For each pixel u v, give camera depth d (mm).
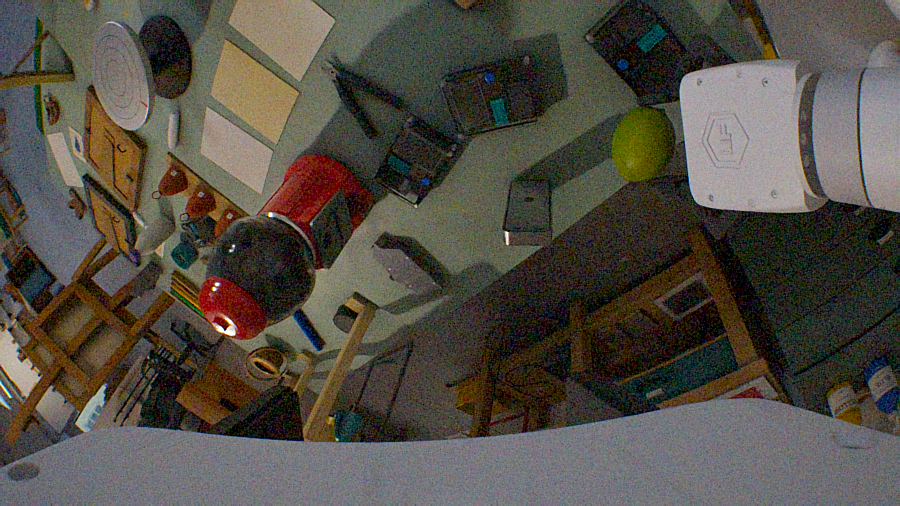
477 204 518
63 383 797
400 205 544
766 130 164
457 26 370
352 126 473
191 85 464
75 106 579
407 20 374
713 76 193
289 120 482
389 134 472
